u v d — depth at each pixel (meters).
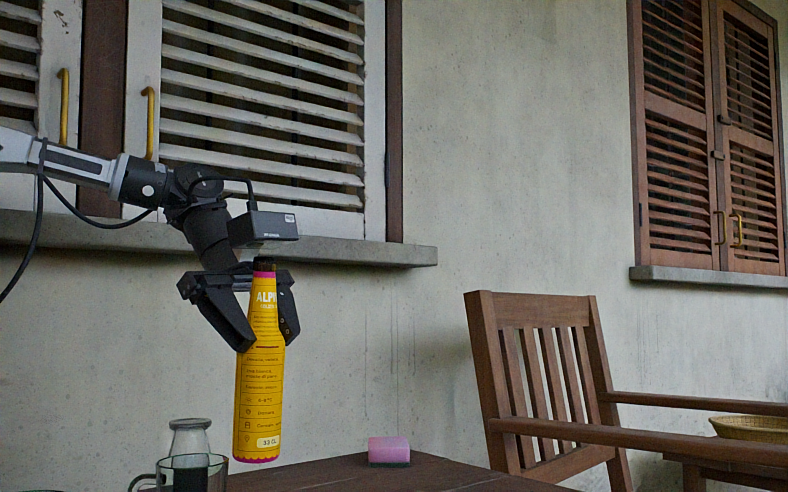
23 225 0.849
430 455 1.117
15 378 0.897
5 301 0.896
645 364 1.936
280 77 1.219
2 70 0.916
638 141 2.000
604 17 1.914
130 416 0.991
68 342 0.943
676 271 1.938
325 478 0.962
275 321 0.740
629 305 1.901
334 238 1.161
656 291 2.003
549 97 1.718
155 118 1.049
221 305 0.709
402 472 0.997
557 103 1.739
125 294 0.998
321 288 1.226
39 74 0.946
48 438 0.918
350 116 1.316
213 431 1.073
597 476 1.747
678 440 0.923
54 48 0.960
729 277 2.162
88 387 0.956
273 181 1.409
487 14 1.580
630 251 1.923
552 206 1.696
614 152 1.902
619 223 1.895
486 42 1.571
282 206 1.189
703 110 2.301
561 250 1.709
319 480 0.951
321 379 1.213
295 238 0.748
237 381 0.728
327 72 1.274
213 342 1.083
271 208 1.174
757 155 2.779
